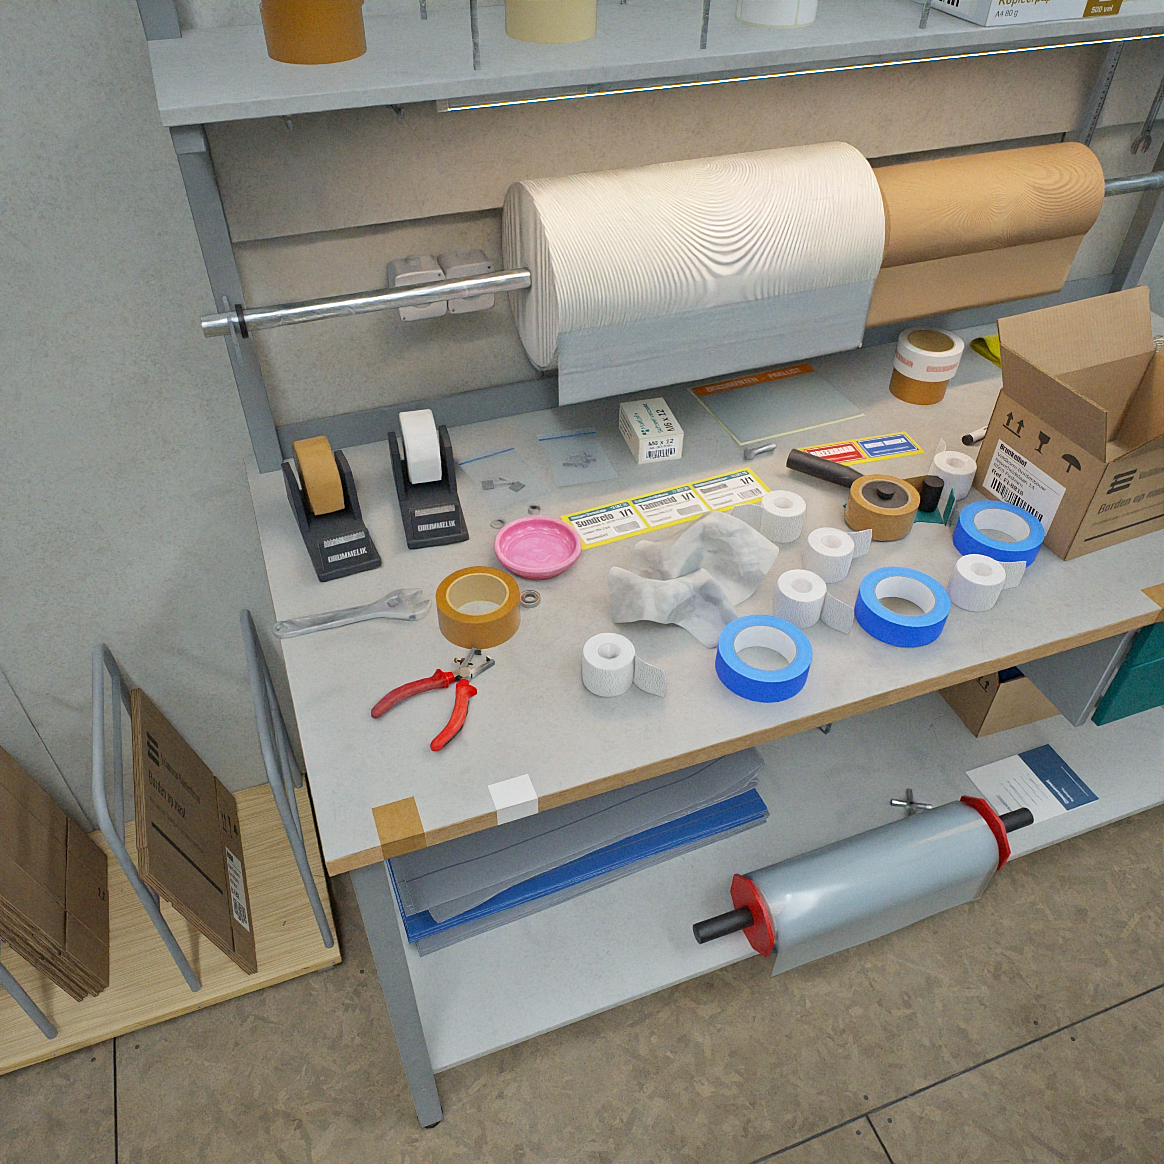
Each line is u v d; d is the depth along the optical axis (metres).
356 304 1.283
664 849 1.787
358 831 1.053
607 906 1.753
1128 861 2.052
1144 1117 1.679
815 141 1.539
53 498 1.512
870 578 1.306
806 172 1.351
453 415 1.628
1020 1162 1.626
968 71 1.555
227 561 1.701
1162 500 1.396
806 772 1.976
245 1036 1.771
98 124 1.216
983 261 1.546
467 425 1.648
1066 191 1.510
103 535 1.584
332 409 1.584
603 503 1.489
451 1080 1.717
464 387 1.645
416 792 1.091
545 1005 1.618
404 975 1.296
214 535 1.658
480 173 1.385
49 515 1.528
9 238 1.262
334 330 1.498
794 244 1.340
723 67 1.107
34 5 1.119
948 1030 1.787
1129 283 1.961
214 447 1.553
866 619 1.276
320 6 1.018
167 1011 1.730
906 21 1.218
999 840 1.744
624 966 1.669
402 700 1.181
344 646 1.260
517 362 1.650
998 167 1.485
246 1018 1.796
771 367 1.799
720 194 1.309
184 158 1.216
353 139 1.296
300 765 2.105
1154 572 1.378
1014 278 1.597
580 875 1.729
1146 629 1.433
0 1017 1.720
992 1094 1.705
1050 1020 1.802
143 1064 1.734
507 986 1.642
